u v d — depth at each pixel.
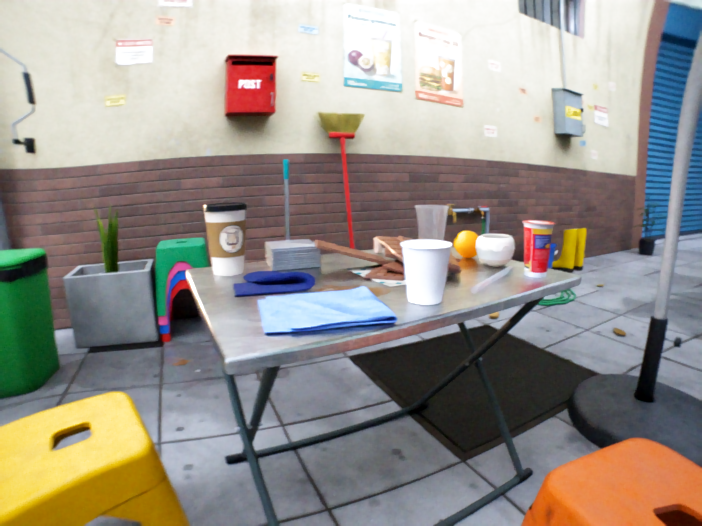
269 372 0.514
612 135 3.569
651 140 4.189
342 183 2.402
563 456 0.904
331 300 0.617
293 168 2.260
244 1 1.954
